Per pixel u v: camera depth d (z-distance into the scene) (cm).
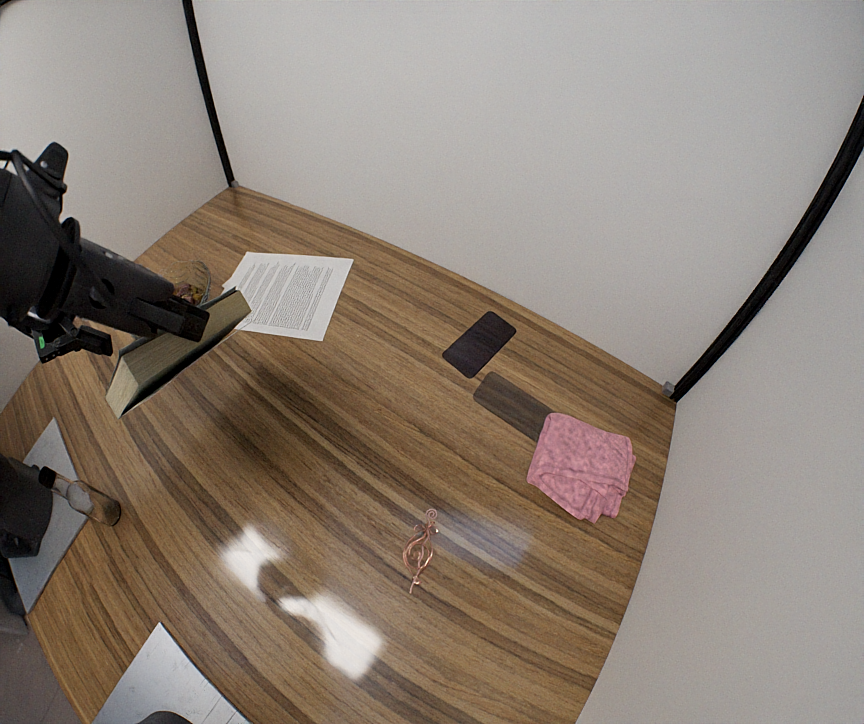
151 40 48.9
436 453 51.6
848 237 17.6
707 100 26.3
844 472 13.5
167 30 50.7
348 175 69.8
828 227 21.3
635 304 52.3
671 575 32.8
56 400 52.3
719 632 19.6
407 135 55.5
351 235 79.3
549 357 61.6
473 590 41.0
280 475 48.8
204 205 90.3
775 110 20.9
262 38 52.3
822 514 14.5
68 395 53.3
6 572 67.1
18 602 61.8
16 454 43.7
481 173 53.4
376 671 34.9
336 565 42.3
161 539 41.3
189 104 69.2
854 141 14.0
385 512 46.6
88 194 56.3
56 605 30.7
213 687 30.3
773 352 30.0
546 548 43.9
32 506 34.6
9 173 9.7
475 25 36.0
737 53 19.9
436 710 32.1
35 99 31.9
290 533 44.2
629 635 33.5
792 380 24.7
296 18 46.1
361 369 59.3
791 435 22.3
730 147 27.9
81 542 38.1
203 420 52.8
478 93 43.6
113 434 49.8
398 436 52.9
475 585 41.4
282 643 35.9
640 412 55.6
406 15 38.9
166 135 68.4
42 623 27.8
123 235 70.9
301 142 69.6
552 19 30.5
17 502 31.4
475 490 48.6
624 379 59.3
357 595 40.3
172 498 45.1
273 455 50.4
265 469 49.1
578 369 60.3
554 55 34.0
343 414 54.6
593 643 36.0
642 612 34.1
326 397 56.2
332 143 65.5
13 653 52.8
